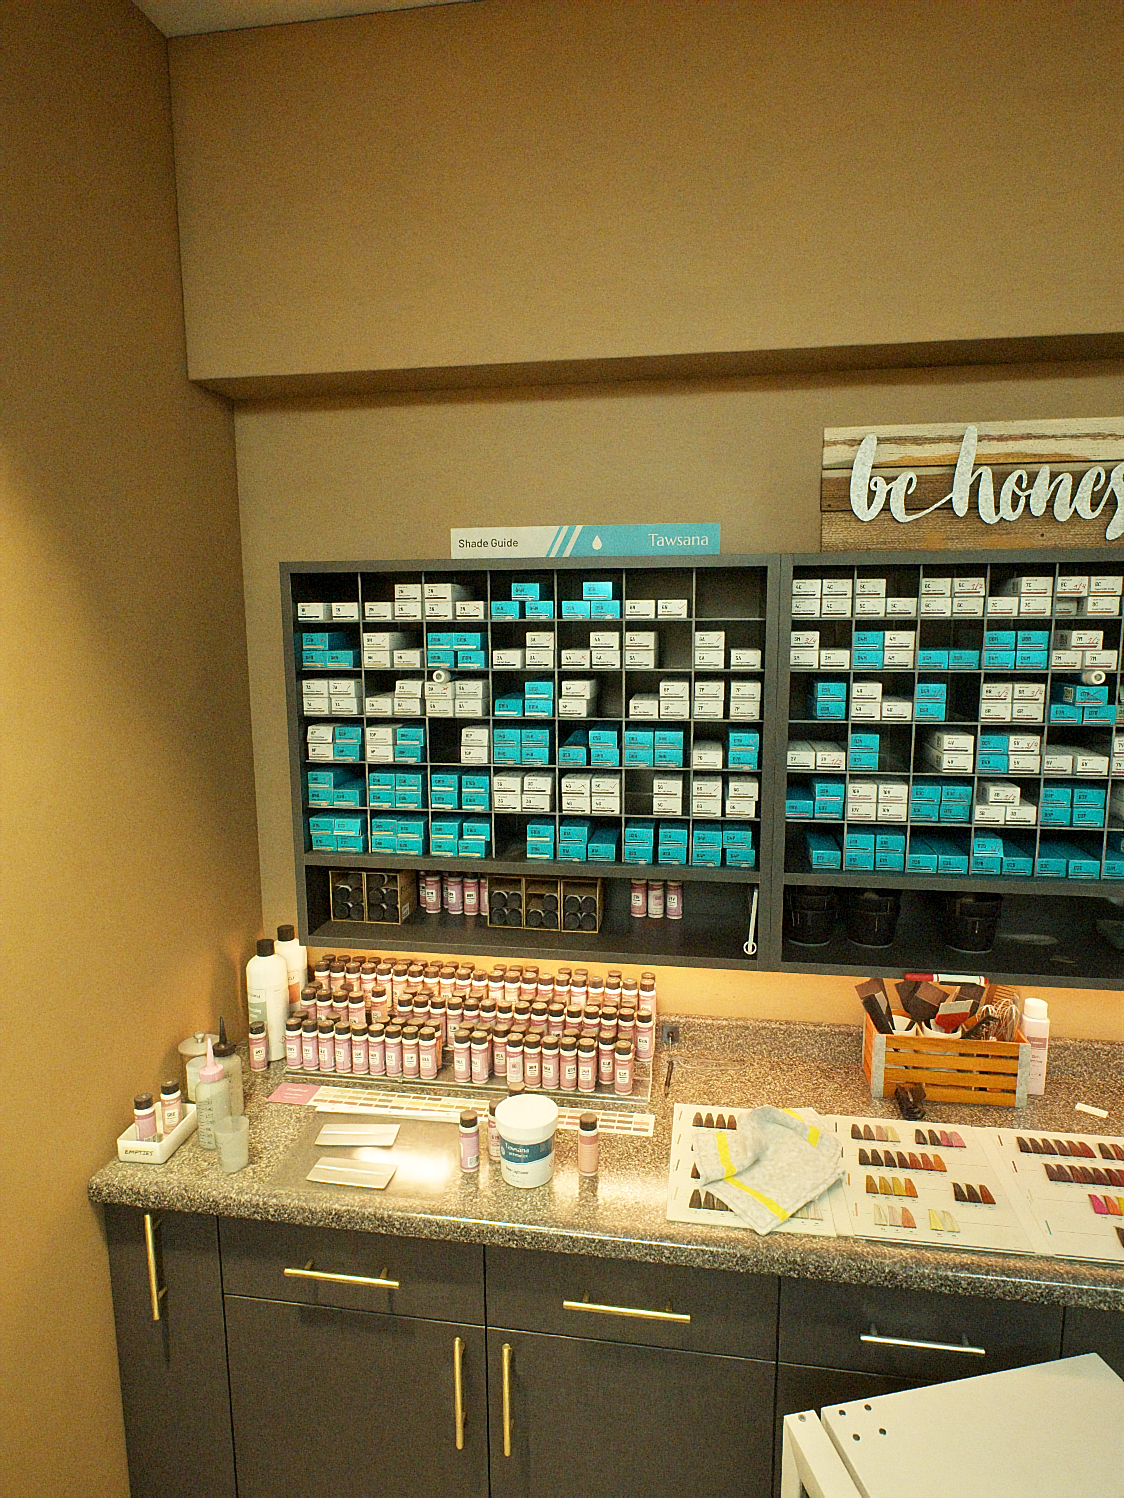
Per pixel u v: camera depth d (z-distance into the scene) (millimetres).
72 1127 1440
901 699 1605
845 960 1623
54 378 1373
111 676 1517
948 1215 1358
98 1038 1499
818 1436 1073
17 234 1294
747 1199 1394
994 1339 1296
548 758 1664
